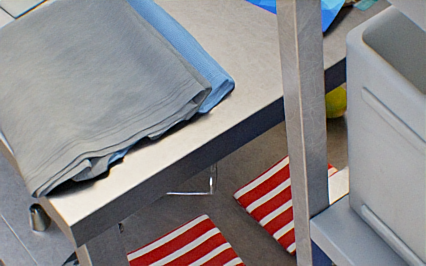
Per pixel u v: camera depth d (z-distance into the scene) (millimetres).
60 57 1217
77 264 1864
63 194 1136
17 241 1917
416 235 974
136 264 1851
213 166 1906
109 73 1201
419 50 963
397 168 938
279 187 1923
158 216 1920
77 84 1197
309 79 927
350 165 1015
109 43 1225
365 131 952
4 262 1894
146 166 1147
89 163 1132
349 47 898
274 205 1899
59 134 1147
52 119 1157
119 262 1222
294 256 1847
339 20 1242
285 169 1943
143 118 1170
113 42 1225
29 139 1155
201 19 1263
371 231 1051
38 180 1133
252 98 1187
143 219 1919
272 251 1857
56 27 1234
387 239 1030
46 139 1150
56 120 1156
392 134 913
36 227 1919
